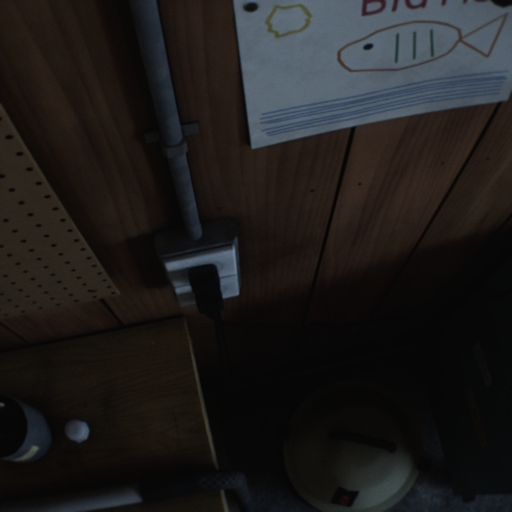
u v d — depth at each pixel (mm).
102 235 690
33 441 868
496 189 824
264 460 1797
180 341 1015
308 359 1666
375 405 1413
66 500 882
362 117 573
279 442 1817
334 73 500
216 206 687
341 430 1336
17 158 464
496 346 1211
